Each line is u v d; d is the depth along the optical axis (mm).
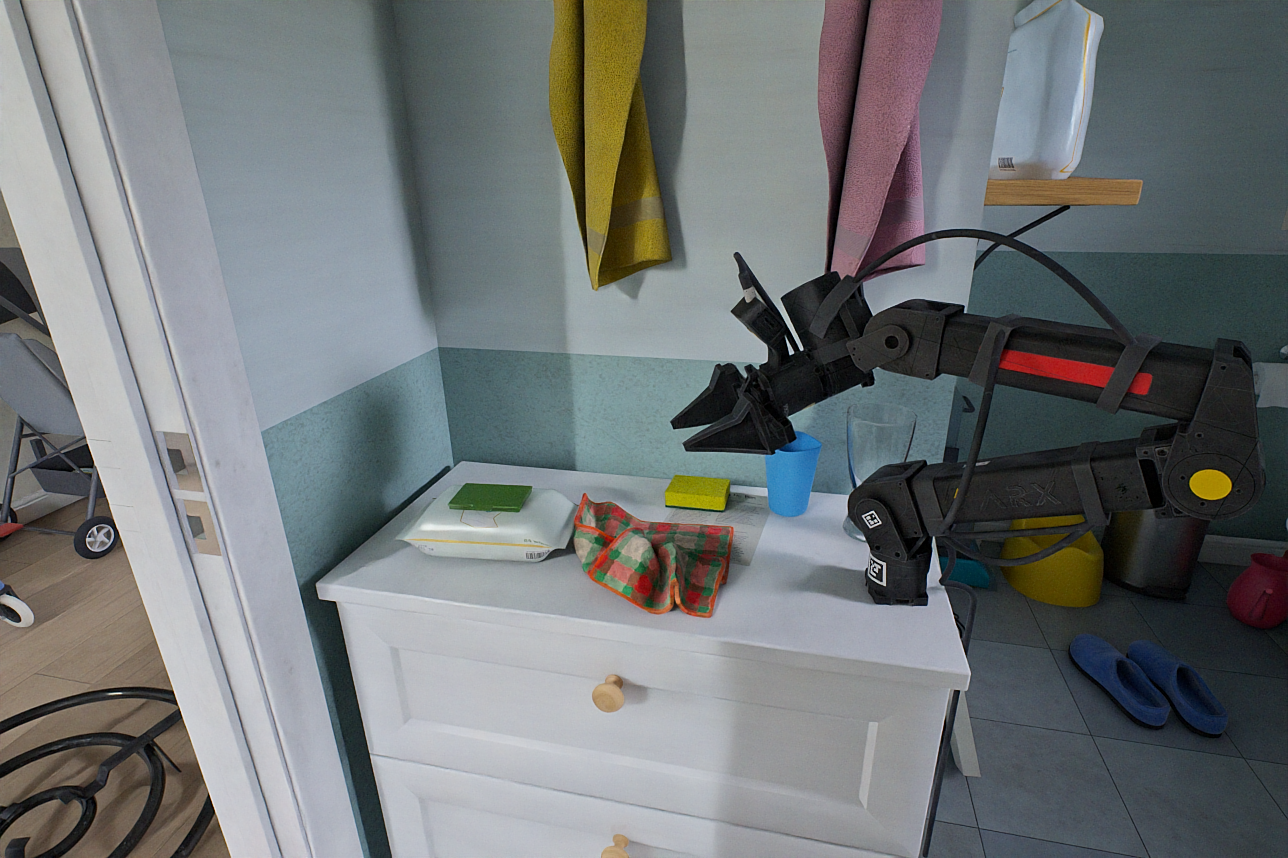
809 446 872
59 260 551
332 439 794
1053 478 562
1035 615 1964
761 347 899
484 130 878
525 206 902
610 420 988
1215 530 2187
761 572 754
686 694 706
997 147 921
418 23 848
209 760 777
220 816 814
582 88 780
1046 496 569
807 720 683
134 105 524
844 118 726
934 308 625
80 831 1218
